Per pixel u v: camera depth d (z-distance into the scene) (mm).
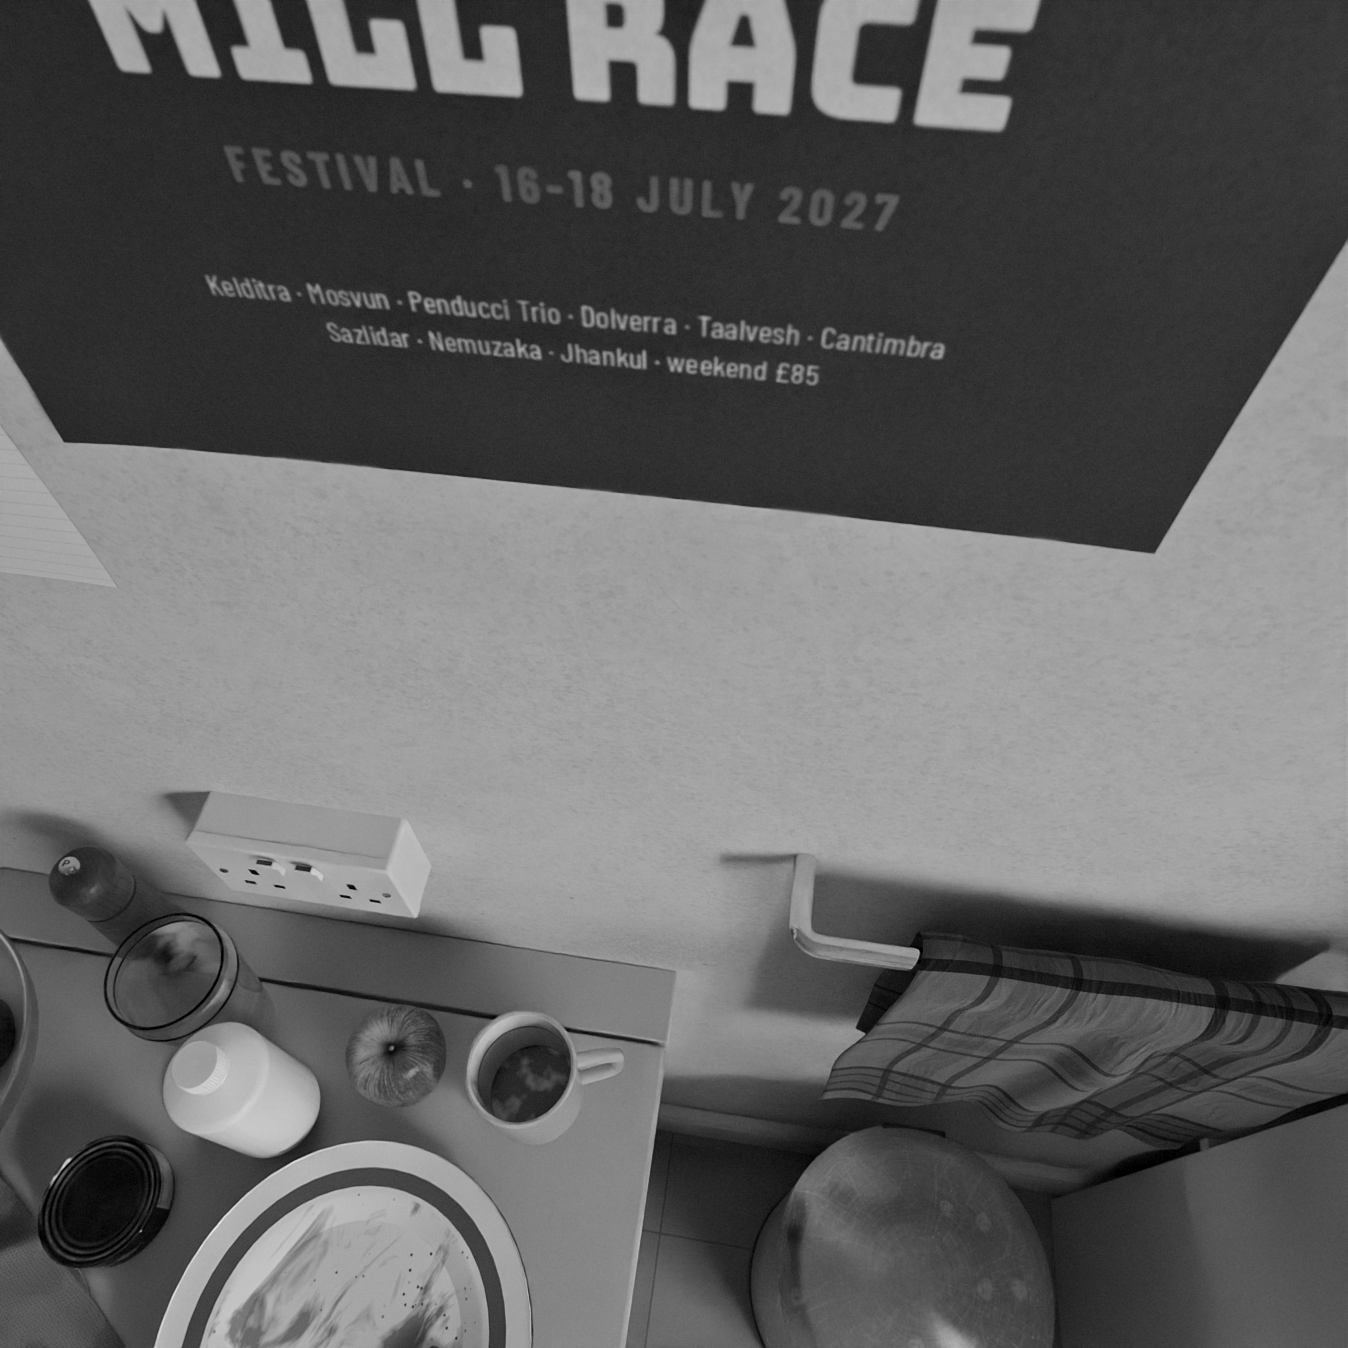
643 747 511
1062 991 538
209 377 336
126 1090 765
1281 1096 609
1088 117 225
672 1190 1380
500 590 416
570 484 353
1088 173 236
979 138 233
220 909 852
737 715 470
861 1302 917
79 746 624
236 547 419
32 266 307
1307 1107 875
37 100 261
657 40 225
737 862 615
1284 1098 612
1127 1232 1123
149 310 315
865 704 446
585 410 323
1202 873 533
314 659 487
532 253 277
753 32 221
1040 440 305
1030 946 658
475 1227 684
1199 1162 983
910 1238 945
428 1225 691
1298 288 251
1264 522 320
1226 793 461
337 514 390
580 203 262
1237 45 209
